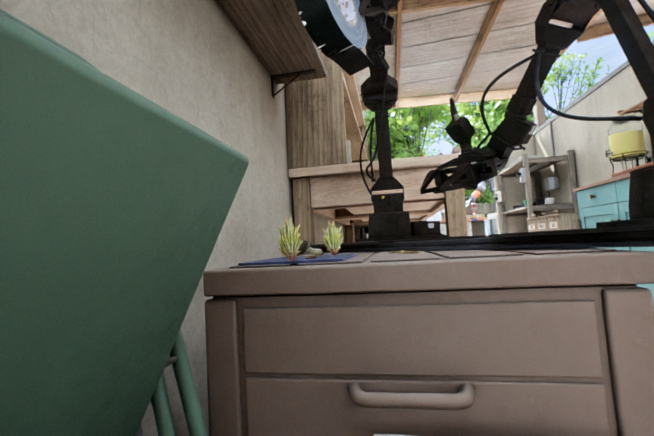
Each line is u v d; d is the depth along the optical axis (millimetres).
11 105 165
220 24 959
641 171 527
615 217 2302
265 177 1238
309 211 1512
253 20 1030
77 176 212
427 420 453
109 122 218
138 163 254
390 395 427
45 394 259
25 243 198
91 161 217
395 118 9564
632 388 409
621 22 579
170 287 362
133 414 396
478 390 443
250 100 1144
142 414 417
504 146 795
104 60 544
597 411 417
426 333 460
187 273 384
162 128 262
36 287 216
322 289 482
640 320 412
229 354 507
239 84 1063
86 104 199
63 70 180
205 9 880
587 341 423
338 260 523
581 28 698
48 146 189
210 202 369
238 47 1074
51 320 237
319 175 1505
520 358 436
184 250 359
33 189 190
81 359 280
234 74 1031
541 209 3556
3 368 218
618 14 582
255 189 1137
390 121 10721
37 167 188
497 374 440
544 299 439
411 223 1149
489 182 6780
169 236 325
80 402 300
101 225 245
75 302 250
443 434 448
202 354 761
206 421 757
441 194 1430
